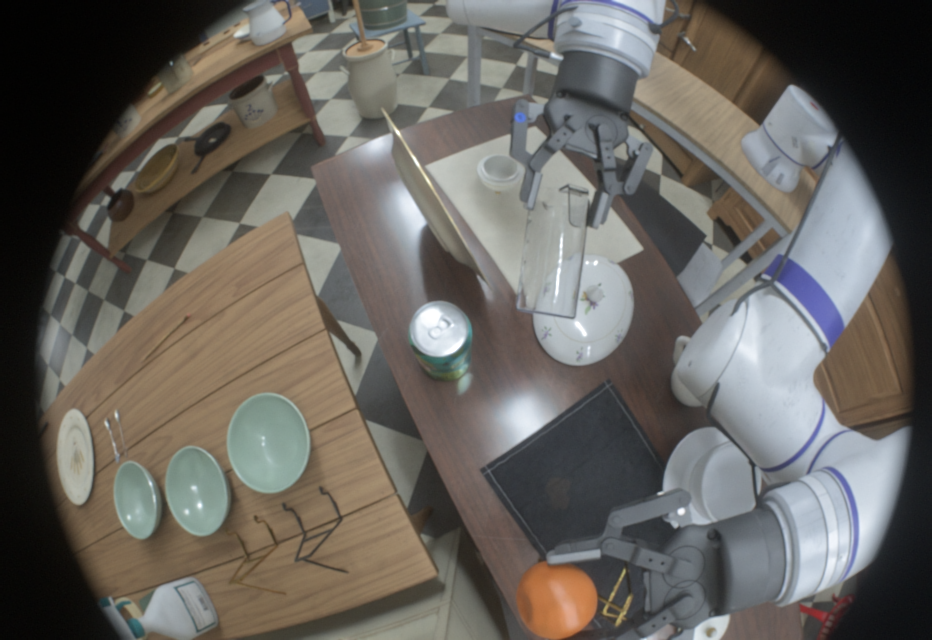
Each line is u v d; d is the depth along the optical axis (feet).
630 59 0.781
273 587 1.783
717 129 2.479
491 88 5.787
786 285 0.809
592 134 0.999
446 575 2.367
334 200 1.906
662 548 0.768
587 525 1.570
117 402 1.976
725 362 0.903
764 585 0.585
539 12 1.008
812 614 3.488
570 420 1.665
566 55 0.860
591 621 1.473
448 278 1.808
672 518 0.784
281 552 1.832
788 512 0.619
